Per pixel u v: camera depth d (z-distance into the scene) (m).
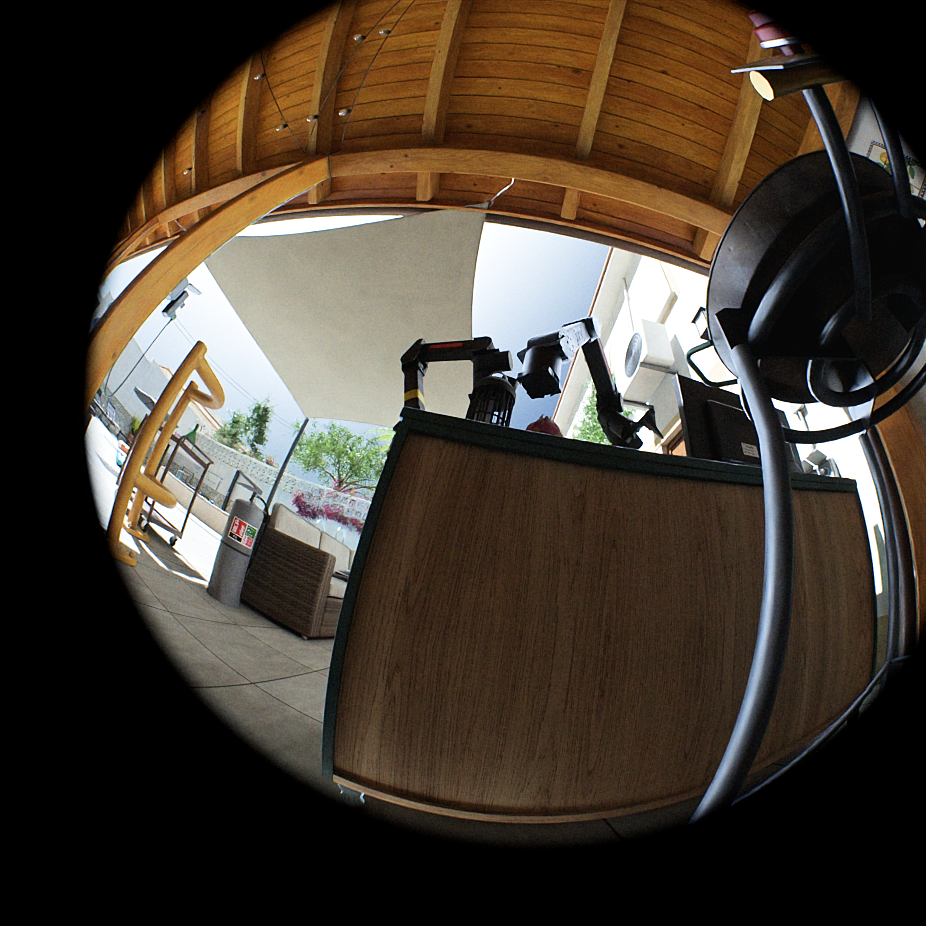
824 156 0.155
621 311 5.202
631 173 1.256
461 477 0.522
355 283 2.030
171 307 0.558
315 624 1.112
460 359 1.009
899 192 0.080
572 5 0.665
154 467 0.823
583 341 0.699
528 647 0.370
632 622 0.408
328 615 1.264
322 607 1.212
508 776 0.220
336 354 2.739
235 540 1.021
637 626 0.404
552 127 1.266
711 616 0.416
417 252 1.818
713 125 1.095
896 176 0.073
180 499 3.529
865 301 0.162
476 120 1.248
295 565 1.242
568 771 0.233
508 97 1.157
